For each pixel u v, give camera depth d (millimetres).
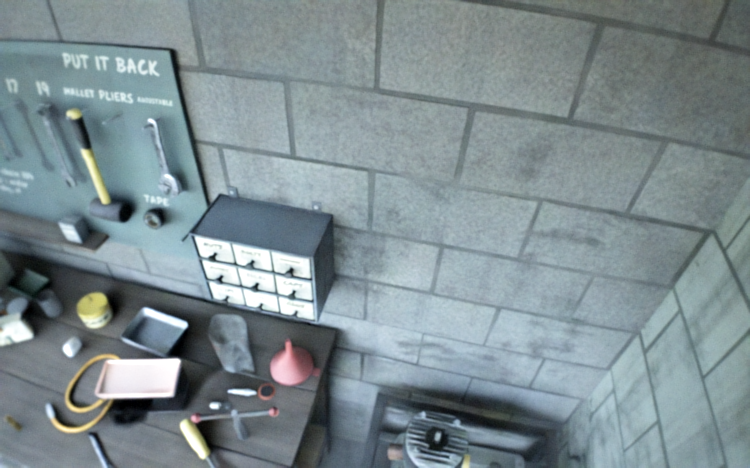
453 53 741
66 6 822
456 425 1063
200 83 886
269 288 1045
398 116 842
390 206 993
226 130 951
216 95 897
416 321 1250
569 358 1215
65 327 1273
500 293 1102
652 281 971
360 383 1557
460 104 802
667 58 664
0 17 866
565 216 909
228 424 1098
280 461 1038
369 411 1688
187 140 969
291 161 970
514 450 1660
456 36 721
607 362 1193
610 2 633
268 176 1013
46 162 1123
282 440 1077
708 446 727
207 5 771
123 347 1240
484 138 834
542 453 1447
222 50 826
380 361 1433
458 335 1251
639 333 1096
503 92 767
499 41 711
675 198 823
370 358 1434
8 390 1101
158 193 1104
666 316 978
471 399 1469
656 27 641
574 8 652
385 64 780
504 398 1423
